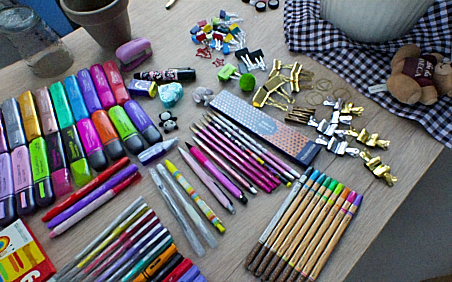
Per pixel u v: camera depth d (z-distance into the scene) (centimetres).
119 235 39.6
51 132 48.4
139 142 45.6
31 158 45.9
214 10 64.0
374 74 50.5
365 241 36.7
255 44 57.3
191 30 59.8
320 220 37.7
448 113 44.9
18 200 42.2
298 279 34.4
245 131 46.8
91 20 51.0
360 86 49.3
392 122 45.4
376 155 42.7
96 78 54.0
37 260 37.7
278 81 50.4
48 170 44.6
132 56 54.6
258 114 47.0
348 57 52.4
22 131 49.0
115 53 59.2
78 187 43.9
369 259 104.5
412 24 52.3
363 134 43.8
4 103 52.4
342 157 43.0
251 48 56.8
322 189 39.9
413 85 43.8
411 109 45.5
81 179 44.6
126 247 38.1
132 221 40.1
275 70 52.3
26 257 38.1
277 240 36.8
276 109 48.6
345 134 45.0
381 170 40.6
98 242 39.4
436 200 113.6
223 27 59.9
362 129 44.3
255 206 40.1
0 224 40.7
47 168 44.8
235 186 41.3
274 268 35.9
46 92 53.2
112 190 42.1
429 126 43.4
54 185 44.5
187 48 58.3
